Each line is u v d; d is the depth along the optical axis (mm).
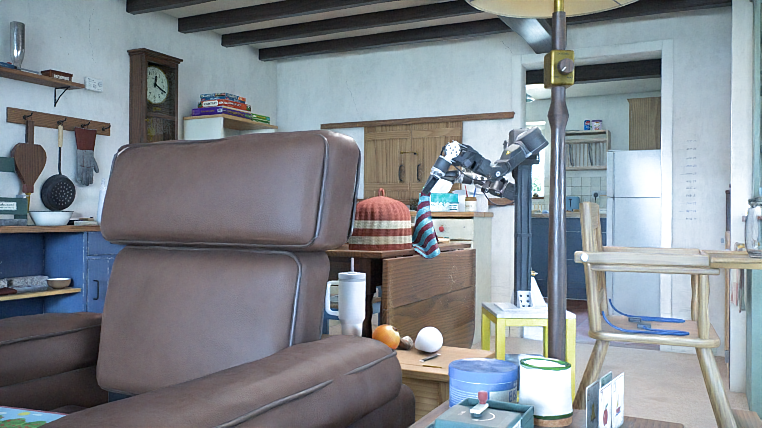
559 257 1400
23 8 3593
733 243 3305
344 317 2079
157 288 1367
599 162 7396
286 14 4238
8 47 3517
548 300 1415
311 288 1295
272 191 1269
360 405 1062
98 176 4041
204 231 1333
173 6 4094
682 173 4274
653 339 1643
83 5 3937
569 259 6967
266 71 5569
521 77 4752
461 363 1205
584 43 4554
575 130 7327
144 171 1420
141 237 1428
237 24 4460
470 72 4919
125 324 1388
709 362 1602
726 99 4164
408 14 4352
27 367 1325
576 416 1135
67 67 3842
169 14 4556
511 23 3970
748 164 3278
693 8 4059
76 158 3900
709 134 4206
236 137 1391
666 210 4302
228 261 1315
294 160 1272
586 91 7191
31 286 3374
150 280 1388
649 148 5973
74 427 692
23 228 3220
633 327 1766
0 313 3467
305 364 1003
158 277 1378
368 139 5253
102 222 1478
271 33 4844
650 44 4353
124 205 1430
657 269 1639
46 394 1368
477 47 4897
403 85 5163
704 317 1602
